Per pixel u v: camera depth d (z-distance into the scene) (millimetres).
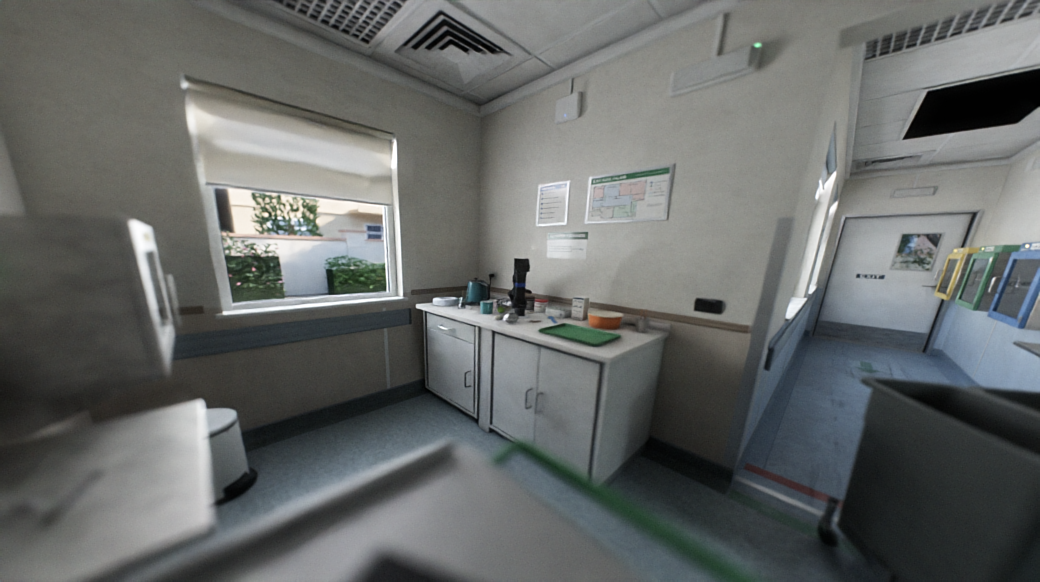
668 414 1657
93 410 1317
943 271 3408
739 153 1299
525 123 2048
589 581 329
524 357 1546
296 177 1674
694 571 1083
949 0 937
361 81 1755
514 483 464
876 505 1014
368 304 2021
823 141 1390
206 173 1442
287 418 1823
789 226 1221
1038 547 678
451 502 427
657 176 1529
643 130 1548
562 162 1894
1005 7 1292
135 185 1279
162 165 1318
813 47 1113
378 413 2056
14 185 1071
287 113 1599
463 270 2484
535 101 1969
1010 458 708
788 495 1438
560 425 1443
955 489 803
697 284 1476
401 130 1954
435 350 2146
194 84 1339
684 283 1514
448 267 2383
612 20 1422
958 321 3318
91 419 1317
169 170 1334
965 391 1000
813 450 1778
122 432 640
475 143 2336
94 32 1146
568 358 1356
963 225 3421
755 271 1316
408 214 2088
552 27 1476
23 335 685
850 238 4018
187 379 1499
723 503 1382
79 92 1149
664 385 1651
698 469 1585
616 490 1442
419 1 1347
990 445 729
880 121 2395
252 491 1383
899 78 1820
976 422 967
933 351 3607
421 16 1416
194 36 1310
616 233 1719
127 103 1227
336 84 1678
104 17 1155
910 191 3532
